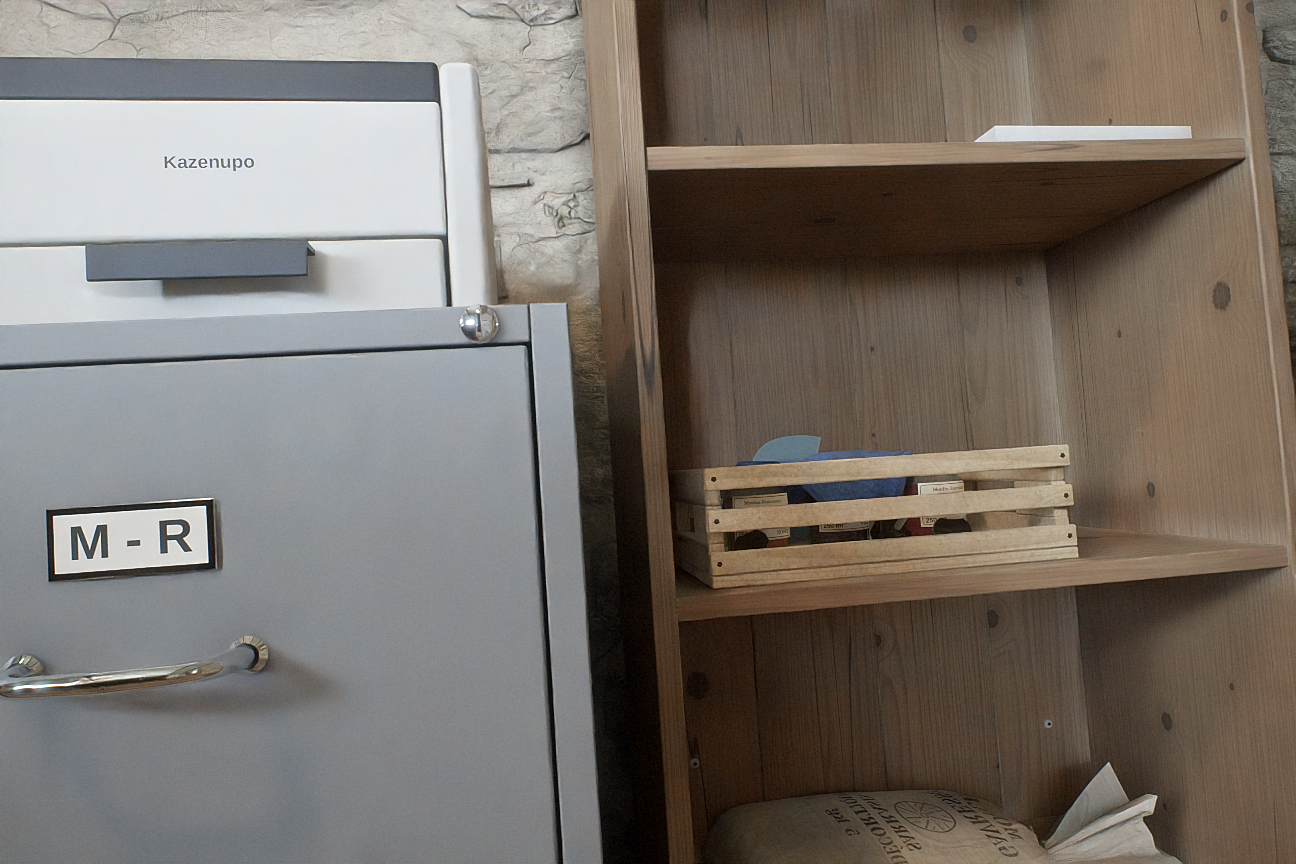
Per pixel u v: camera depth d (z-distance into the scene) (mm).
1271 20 1205
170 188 533
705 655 1024
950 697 1060
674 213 843
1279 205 1180
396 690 434
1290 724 780
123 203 528
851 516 749
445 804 434
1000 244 1061
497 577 443
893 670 1053
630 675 943
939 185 810
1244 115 790
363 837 428
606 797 1027
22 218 518
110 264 499
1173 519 911
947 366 1085
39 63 527
